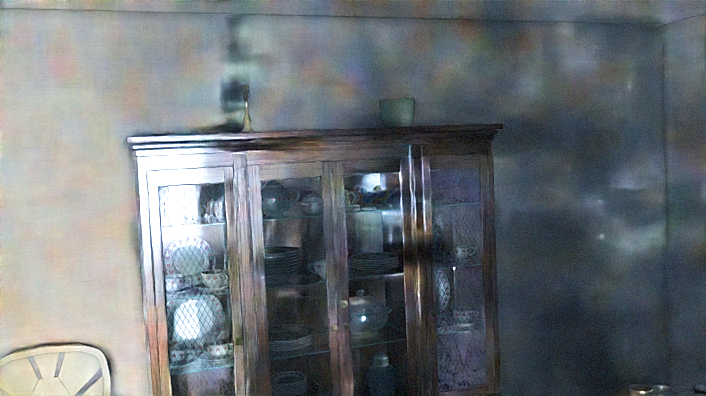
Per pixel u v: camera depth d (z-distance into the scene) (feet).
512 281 11.517
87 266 9.199
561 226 11.805
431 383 9.672
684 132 12.055
